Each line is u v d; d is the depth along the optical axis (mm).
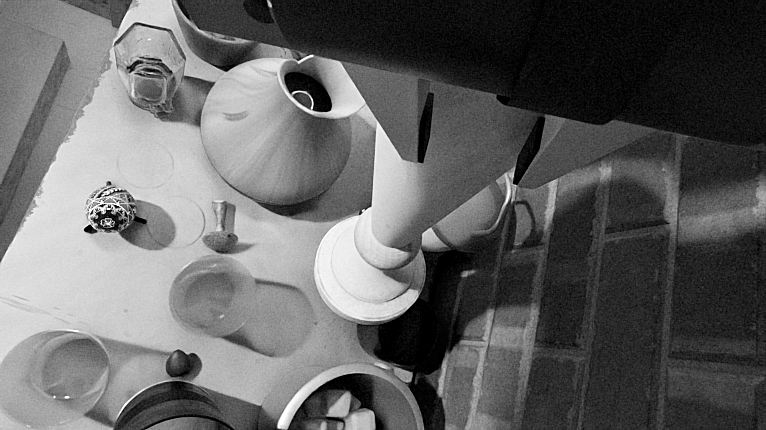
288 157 498
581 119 64
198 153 568
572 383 414
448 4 52
